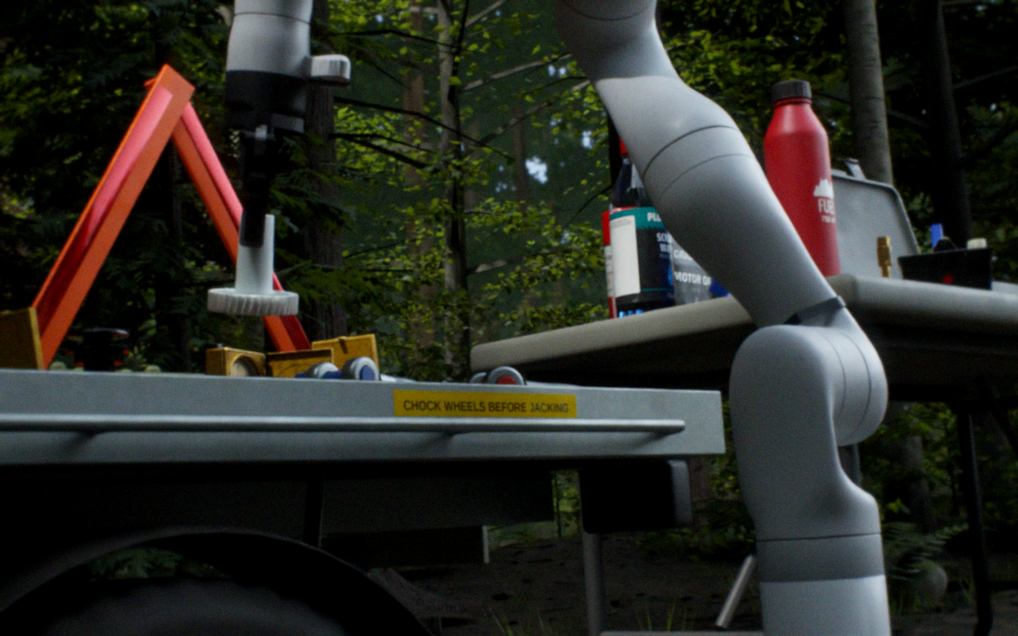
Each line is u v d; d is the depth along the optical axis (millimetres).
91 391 972
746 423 1132
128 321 4981
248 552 1154
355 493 1358
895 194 2622
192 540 1144
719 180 1201
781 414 1106
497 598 7610
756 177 1213
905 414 6789
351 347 1565
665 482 1462
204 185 1655
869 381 1129
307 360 1512
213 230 5026
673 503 1458
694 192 1205
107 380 981
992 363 2268
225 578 1054
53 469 1665
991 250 1843
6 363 1293
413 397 1159
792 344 1107
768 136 1756
